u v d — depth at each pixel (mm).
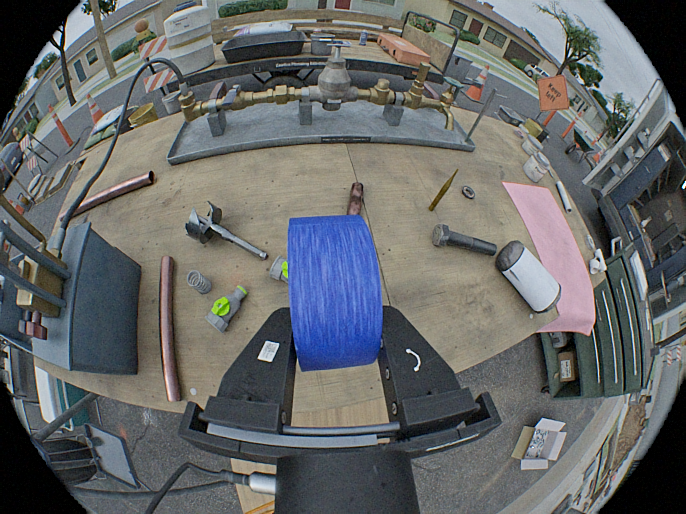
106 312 185
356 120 510
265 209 371
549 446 745
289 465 56
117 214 328
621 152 867
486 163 525
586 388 607
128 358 208
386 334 126
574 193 2274
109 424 589
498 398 1009
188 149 416
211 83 2188
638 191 1044
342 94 418
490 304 344
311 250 128
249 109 498
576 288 390
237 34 1359
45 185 1109
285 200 383
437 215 410
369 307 122
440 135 537
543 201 510
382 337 126
